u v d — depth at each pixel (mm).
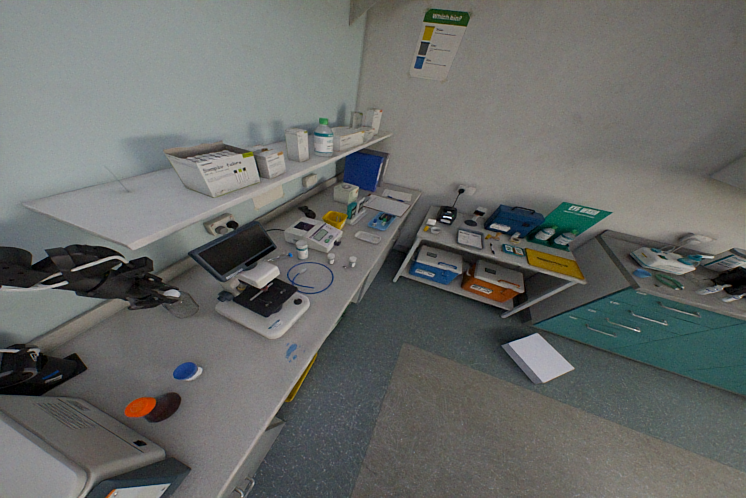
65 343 602
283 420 1126
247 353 635
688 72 898
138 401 444
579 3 869
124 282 452
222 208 524
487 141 1327
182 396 540
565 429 1238
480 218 1706
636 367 1591
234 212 948
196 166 468
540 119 1167
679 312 1136
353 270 952
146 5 463
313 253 1009
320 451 1051
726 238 1266
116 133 514
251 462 694
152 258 727
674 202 1227
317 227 1039
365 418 1172
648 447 1216
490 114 1226
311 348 668
